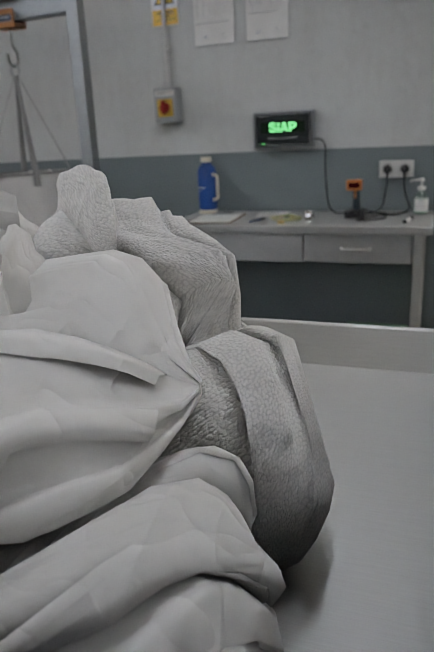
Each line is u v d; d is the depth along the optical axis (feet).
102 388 1.120
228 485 1.190
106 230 1.612
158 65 9.901
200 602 0.933
